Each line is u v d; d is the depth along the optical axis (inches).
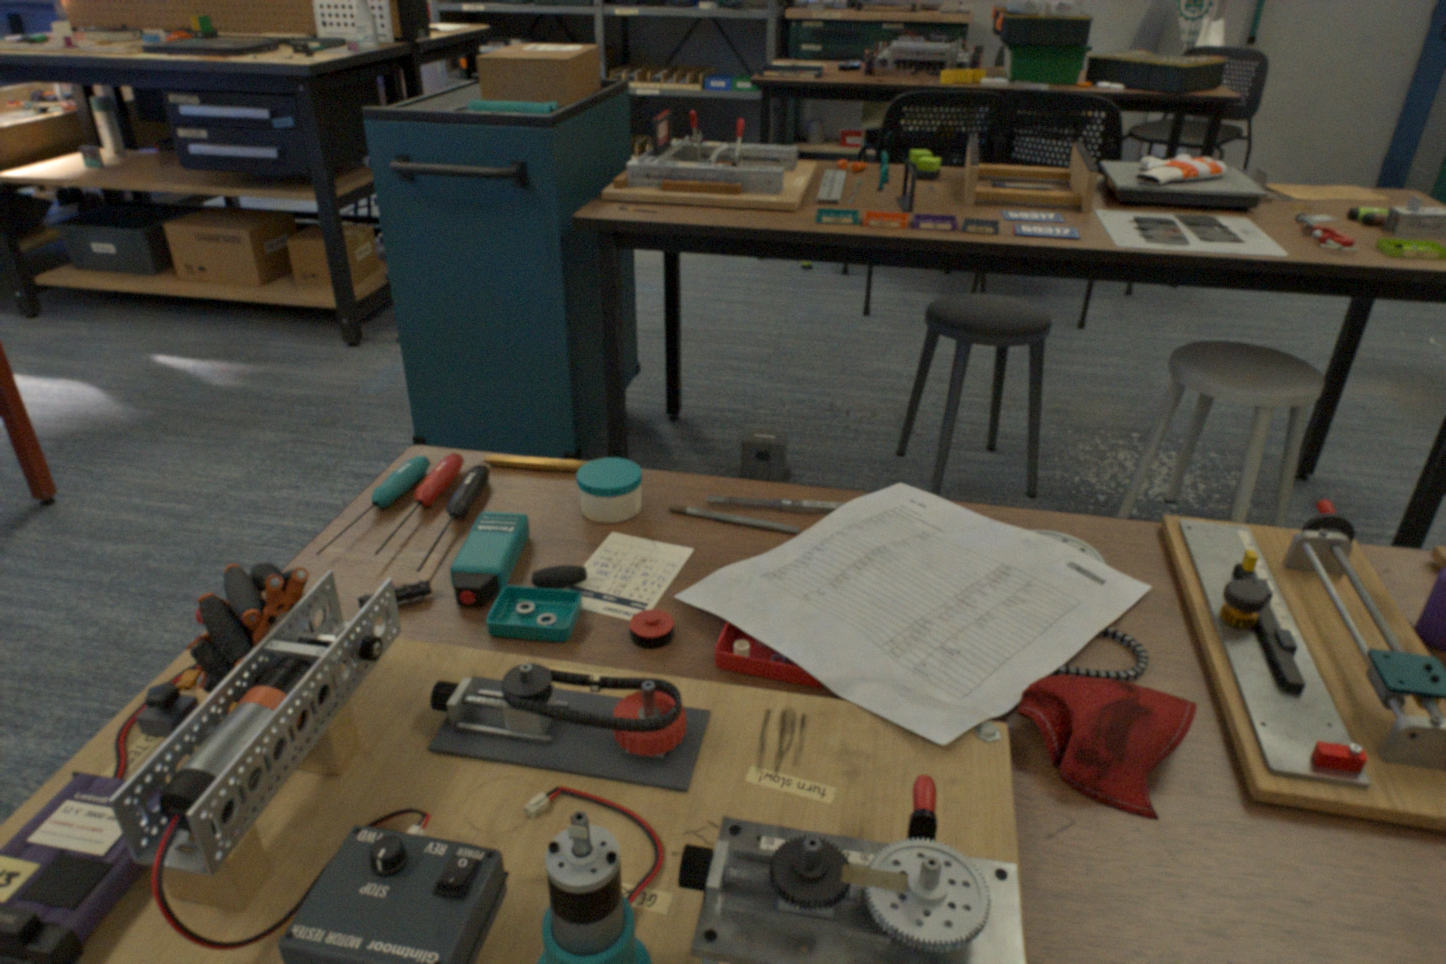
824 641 30.44
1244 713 28.00
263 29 136.66
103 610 80.25
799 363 127.67
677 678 28.95
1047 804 25.81
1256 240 73.72
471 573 33.21
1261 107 199.98
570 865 18.32
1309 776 25.74
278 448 105.44
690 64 217.35
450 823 24.18
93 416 111.82
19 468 100.99
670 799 24.92
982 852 23.58
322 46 123.60
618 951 19.04
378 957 19.29
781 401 117.29
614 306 82.87
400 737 26.73
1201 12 191.89
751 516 38.36
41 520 92.25
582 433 94.39
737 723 27.33
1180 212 81.26
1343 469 103.72
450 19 212.51
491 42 210.12
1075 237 73.63
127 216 146.89
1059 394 119.90
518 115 78.40
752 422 112.20
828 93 152.76
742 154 89.99
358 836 21.85
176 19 138.38
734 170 81.50
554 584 33.79
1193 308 148.11
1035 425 94.41
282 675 23.86
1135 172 86.24
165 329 136.07
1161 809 25.70
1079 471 102.74
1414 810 24.95
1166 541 37.08
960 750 26.51
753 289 153.85
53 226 137.51
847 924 18.31
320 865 23.06
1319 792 25.44
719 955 18.01
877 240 74.34
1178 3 191.93
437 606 33.07
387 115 80.48
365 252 138.35
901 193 86.18
